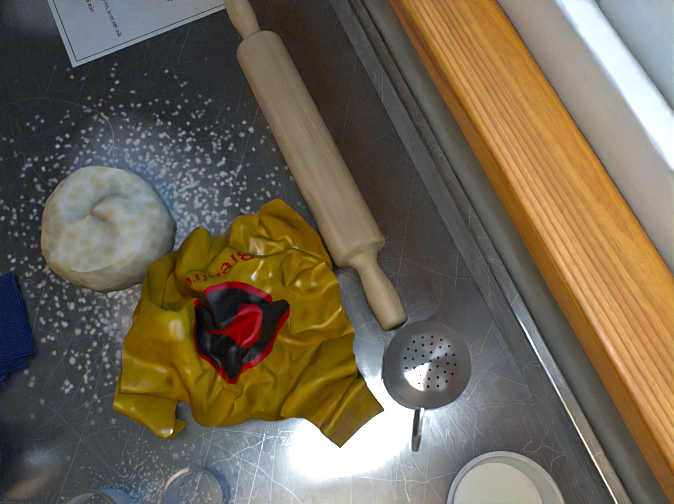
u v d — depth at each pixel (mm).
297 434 517
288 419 521
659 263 291
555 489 443
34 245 583
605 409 427
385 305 513
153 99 638
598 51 287
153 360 499
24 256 579
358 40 623
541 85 328
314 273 536
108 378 537
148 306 492
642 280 289
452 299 555
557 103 324
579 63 301
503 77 330
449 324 547
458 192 527
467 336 543
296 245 563
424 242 575
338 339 521
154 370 500
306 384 486
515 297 493
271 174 604
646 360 275
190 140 620
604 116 298
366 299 557
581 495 495
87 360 543
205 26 670
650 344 278
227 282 500
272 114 577
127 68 653
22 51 664
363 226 526
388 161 606
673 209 275
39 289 567
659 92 279
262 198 595
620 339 279
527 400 522
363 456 509
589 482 471
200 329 512
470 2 349
